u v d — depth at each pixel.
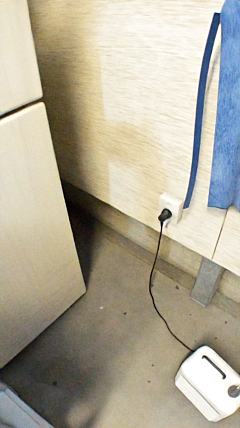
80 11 0.708
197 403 0.815
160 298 1.217
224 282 1.155
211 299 1.186
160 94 0.714
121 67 0.743
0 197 0.653
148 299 1.216
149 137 0.830
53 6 0.757
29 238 0.794
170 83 0.673
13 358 1.028
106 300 1.222
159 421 0.843
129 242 1.469
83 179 1.218
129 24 0.641
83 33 0.752
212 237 0.885
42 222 0.809
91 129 0.990
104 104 0.874
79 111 0.976
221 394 0.716
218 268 0.976
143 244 1.420
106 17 0.669
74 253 1.009
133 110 0.809
